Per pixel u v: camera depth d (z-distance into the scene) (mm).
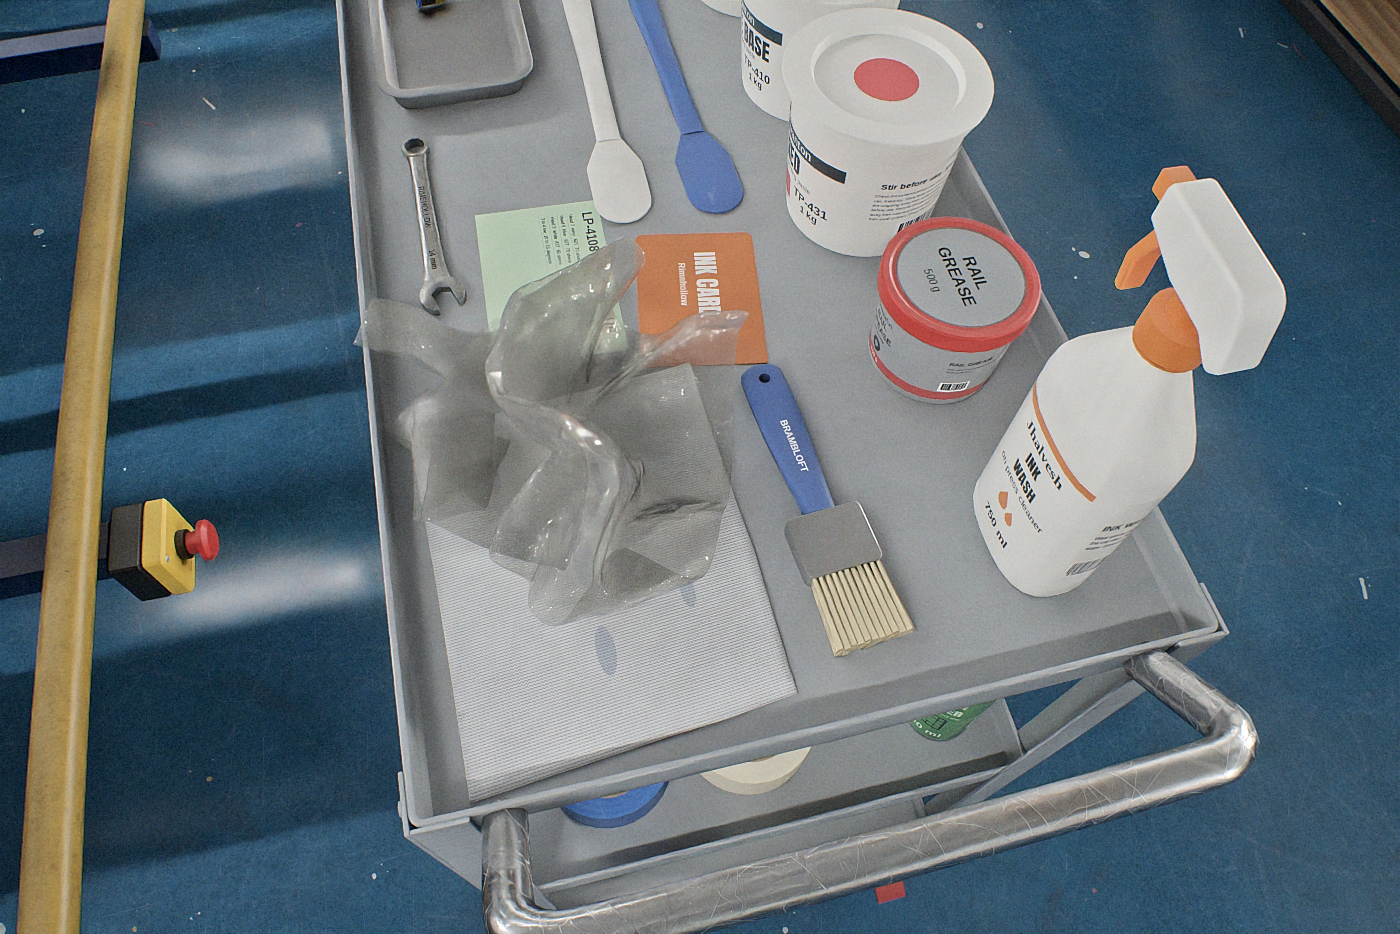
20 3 2204
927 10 2289
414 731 534
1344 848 1345
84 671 785
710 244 730
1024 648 577
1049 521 527
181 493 1567
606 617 577
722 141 789
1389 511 1631
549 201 748
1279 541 1594
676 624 576
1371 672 1482
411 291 699
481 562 591
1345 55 2062
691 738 544
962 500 627
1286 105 2170
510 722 543
